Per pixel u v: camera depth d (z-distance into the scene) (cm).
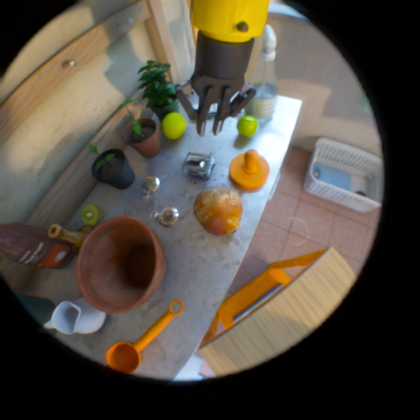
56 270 39.2
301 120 112.6
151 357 27.1
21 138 33.0
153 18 43.8
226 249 34.0
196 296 31.1
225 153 44.9
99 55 40.3
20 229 28.0
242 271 103.3
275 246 105.7
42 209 39.1
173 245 36.6
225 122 50.0
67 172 42.3
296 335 32.7
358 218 99.6
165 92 43.9
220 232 33.2
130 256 36.4
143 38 48.7
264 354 32.4
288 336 33.2
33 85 28.6
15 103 27.1
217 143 47.0
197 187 41.9
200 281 32.2
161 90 44.9
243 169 39.1
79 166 44.1
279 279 84.7
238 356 33.6
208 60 21.1
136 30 45.6
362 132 91.6
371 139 90.1
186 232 37.3
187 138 50.2
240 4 14.8
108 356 24.7
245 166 38.7
